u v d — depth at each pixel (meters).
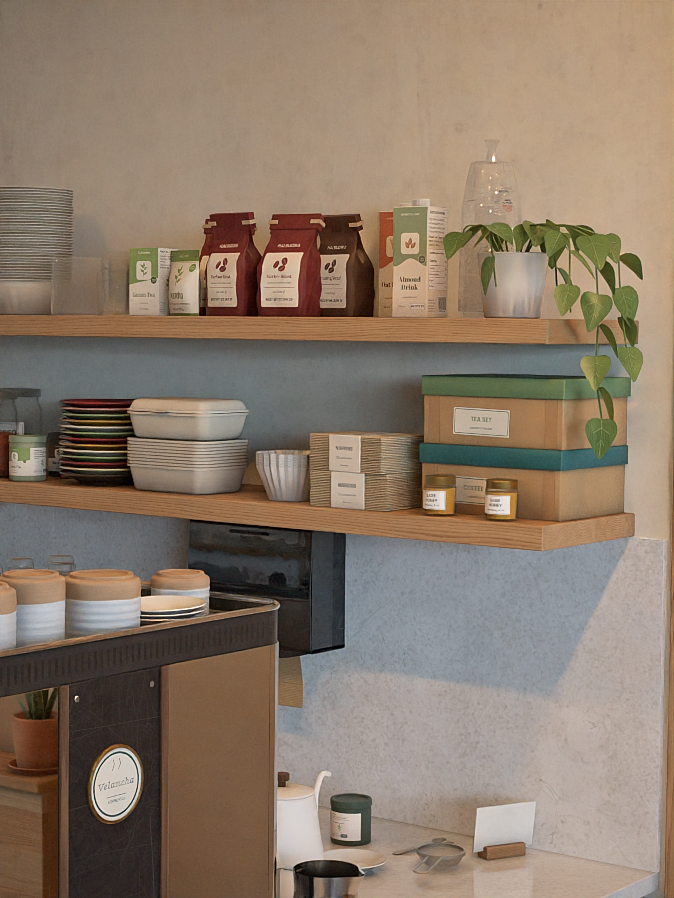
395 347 3.598
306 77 3.696
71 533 4.112
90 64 4.035
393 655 3.617
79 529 4.098
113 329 3.616
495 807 3.369
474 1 3.460
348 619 3.677
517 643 3.451
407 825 3.598
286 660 3.696
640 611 3.300
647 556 3.287
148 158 3.949
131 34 3.962
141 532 3.990
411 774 3.604
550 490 3.151
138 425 3.632
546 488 3.156
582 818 3.387
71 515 4.110
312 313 3.435
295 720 3.766
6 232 3.844
